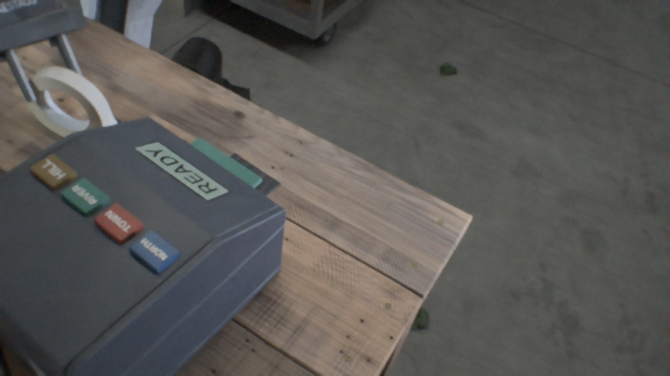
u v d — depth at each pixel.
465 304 1.685
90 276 0.447
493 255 1.812
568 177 2.075
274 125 0.794
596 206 1.996
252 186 0.589
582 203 1.998
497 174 2.047
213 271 0.497
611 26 2.781
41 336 0.412
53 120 0.721
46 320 0.420
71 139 0.538
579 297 1.743
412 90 2.304
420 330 1.615
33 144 0.726
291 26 2.197
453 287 1.719
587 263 1.830
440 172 2.024
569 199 2.004
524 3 2.836
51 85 0.672
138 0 1.195
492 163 2.080
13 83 0.794
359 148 2.059
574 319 1.691
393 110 2.212
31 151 0.718
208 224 0.495
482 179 2.023
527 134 2.204
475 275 1.755
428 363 1.553
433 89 2.322
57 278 0.443
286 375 0.566
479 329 1.637
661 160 2.187
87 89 0.675
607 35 2.725
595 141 2.219
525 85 2.403
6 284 0.435
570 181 2.062
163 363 0.514
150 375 0.505
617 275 1.812
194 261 0.466
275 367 0.571
